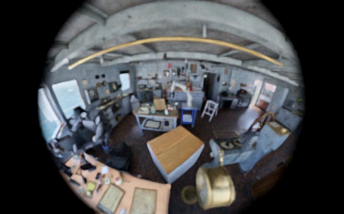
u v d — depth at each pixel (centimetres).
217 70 370.4
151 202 35.8
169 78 418.6
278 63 32.4
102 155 131.4
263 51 61.4
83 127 109.4
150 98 365.7
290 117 150.9
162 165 79.6
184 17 31.2
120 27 34.8
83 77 138.4
